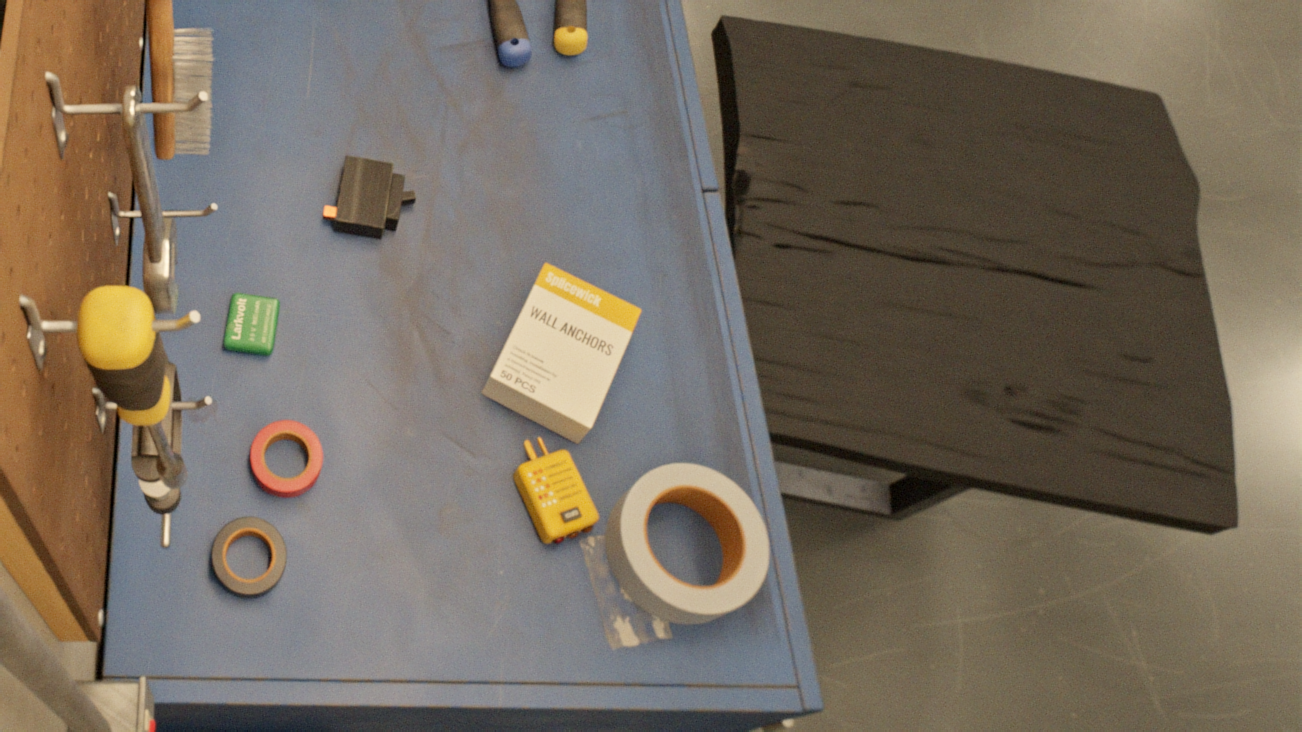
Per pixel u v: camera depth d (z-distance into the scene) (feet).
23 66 1.567
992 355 5.075
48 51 1.752
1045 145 5.589
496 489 3.434
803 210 5.399
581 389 3.430
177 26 4.208
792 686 3.193
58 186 1.871
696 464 3.479
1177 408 4.974
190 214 2.643
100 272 2.453
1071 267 5.283
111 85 2.593
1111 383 5.022
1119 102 5.714
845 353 5.067
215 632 3.233
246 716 3.378
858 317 5.150
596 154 3.983
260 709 3.230
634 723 3.424
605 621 3.264
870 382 5.007
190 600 3.272
